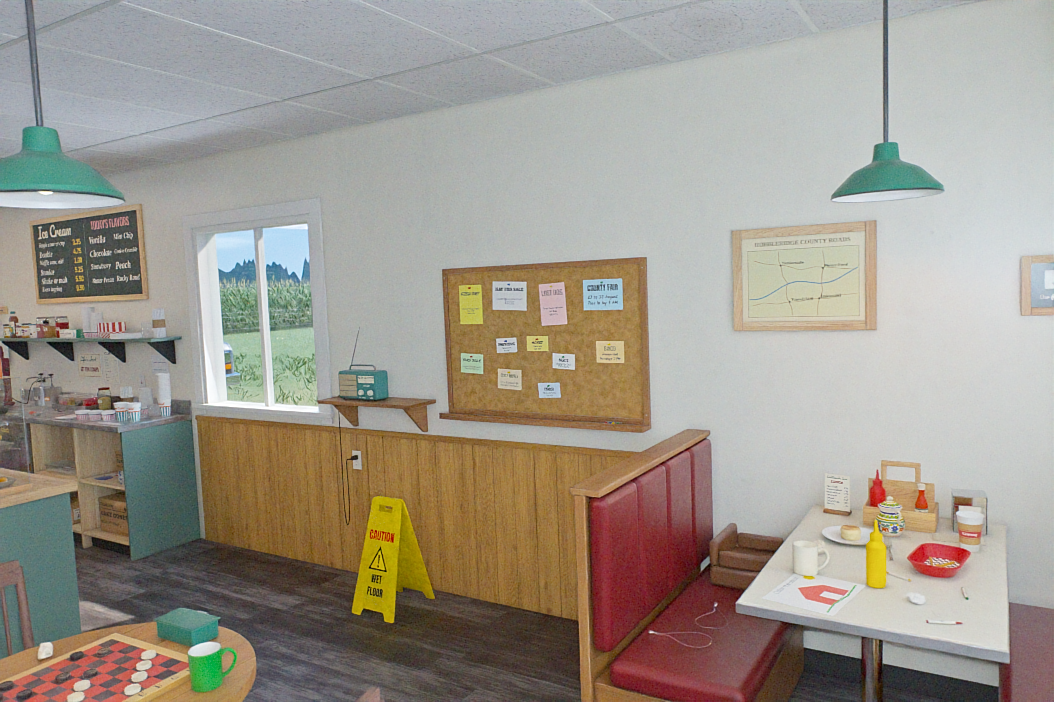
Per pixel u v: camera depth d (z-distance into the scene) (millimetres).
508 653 3650
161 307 5635
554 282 3869
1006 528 2909
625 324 3685
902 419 3098
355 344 4519
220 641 2200
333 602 4343
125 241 5774
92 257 6025
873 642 2320
